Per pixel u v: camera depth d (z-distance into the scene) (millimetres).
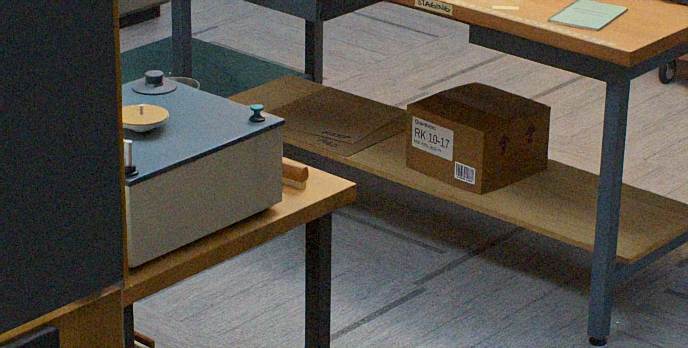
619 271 4845
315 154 6051
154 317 4987
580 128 6294
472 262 5325
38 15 2802
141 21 7260
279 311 5029
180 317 4989
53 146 2903
